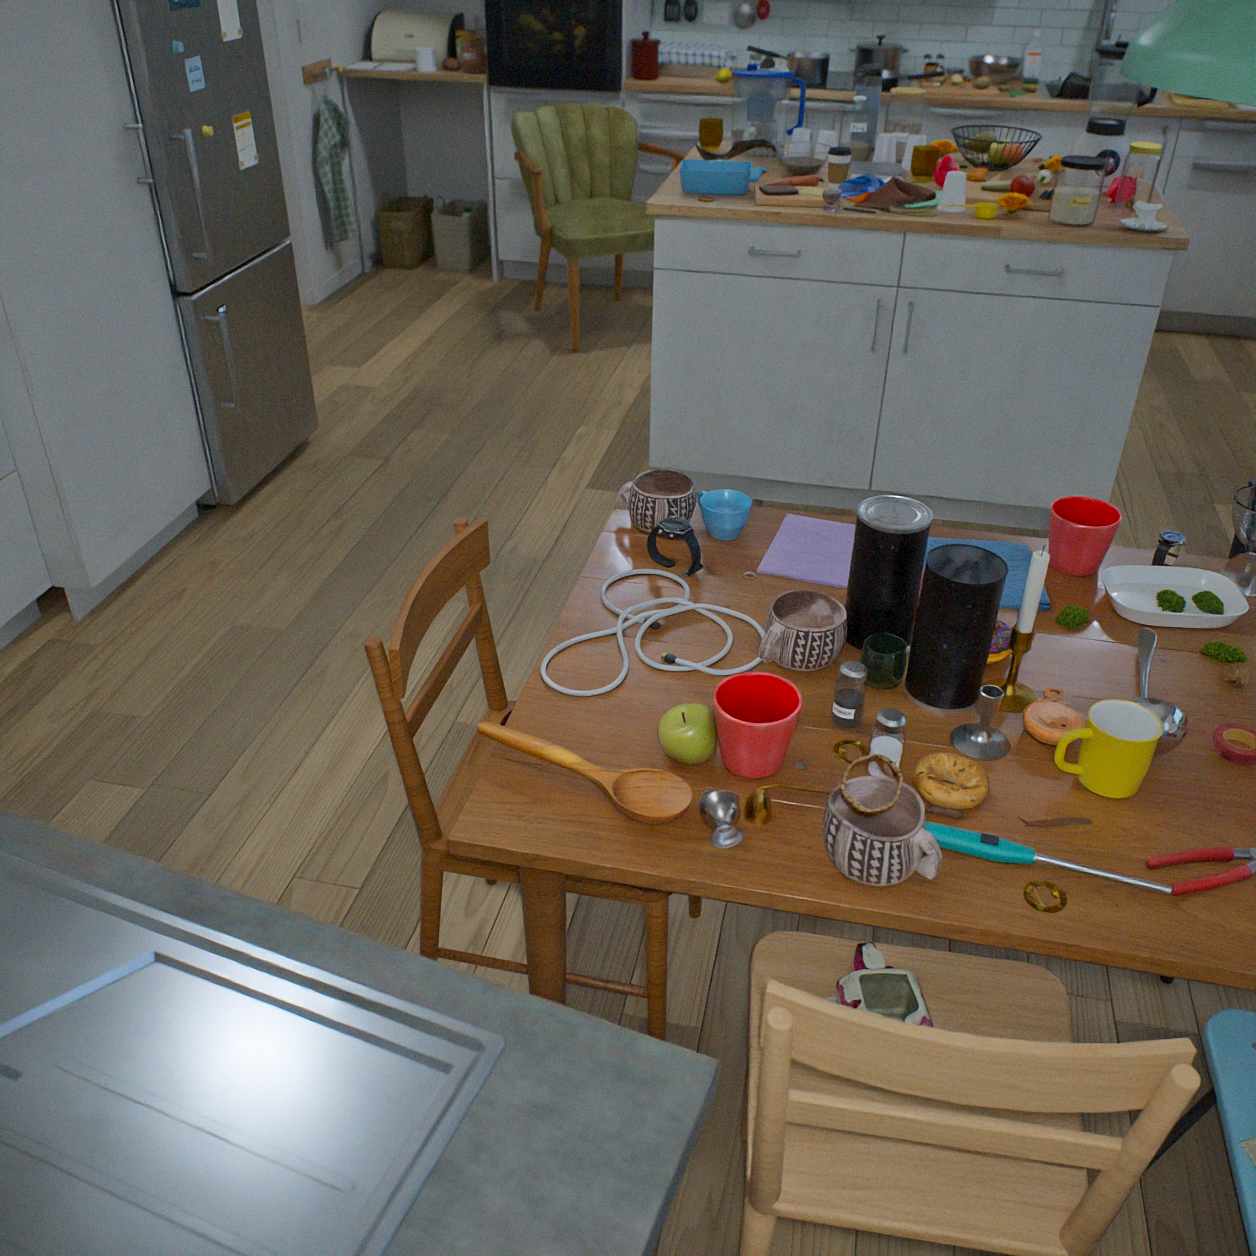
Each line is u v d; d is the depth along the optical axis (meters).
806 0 5.113
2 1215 0.836
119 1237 0.824
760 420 3.443
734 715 1.450
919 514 1.571
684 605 1.737
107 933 1.046
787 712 1.425
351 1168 0.869
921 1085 1.065
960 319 3.161
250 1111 0.908
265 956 1.017
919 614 1.497
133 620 3.032
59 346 2.725
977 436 3.327
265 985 1.000
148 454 3.121
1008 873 1.285
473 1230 0.820
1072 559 1.809
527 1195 0.842
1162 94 4.797
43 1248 0.816
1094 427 3.241
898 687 1.574
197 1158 0.874
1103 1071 1.029
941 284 3.122
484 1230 0.820
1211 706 1.547
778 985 1.078
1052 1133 1.109
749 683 1.438
